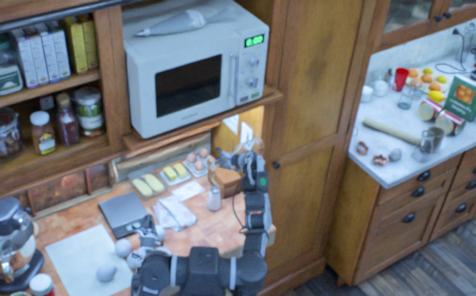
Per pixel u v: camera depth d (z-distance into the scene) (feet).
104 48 5.539
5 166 5.863
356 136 9.476
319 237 10.289
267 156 8.020
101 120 6.174
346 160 9.286
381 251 10.256
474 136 9.633
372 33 7.765
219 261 6.115
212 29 6.124
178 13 6.361
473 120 9.946
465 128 9.791
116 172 7.855
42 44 5.316
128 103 6.180
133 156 8.155
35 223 7.615
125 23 6.130
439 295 10.783
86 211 7.915
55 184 7.709
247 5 6.992
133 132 6.295
